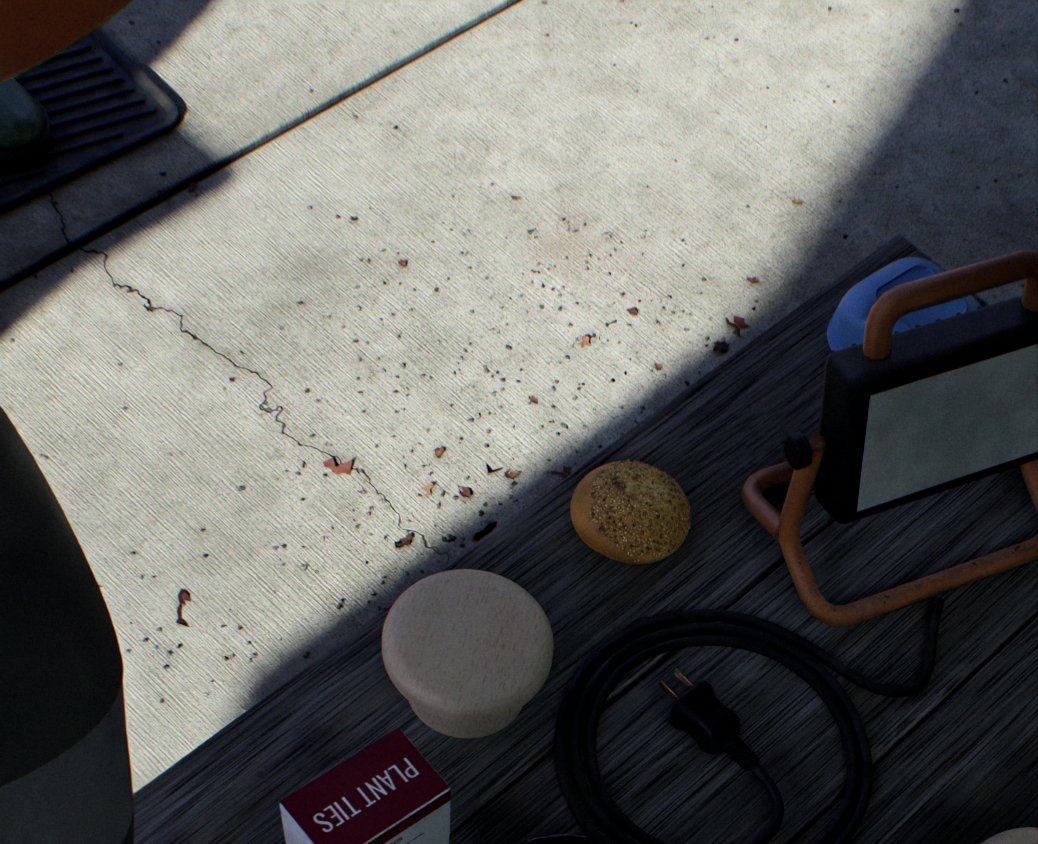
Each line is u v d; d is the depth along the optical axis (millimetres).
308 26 2469
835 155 2522
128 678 1968
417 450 2172
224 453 2124
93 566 2025
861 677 1085
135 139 2308
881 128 2562
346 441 2161
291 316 2234
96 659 356
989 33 2695
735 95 2544
